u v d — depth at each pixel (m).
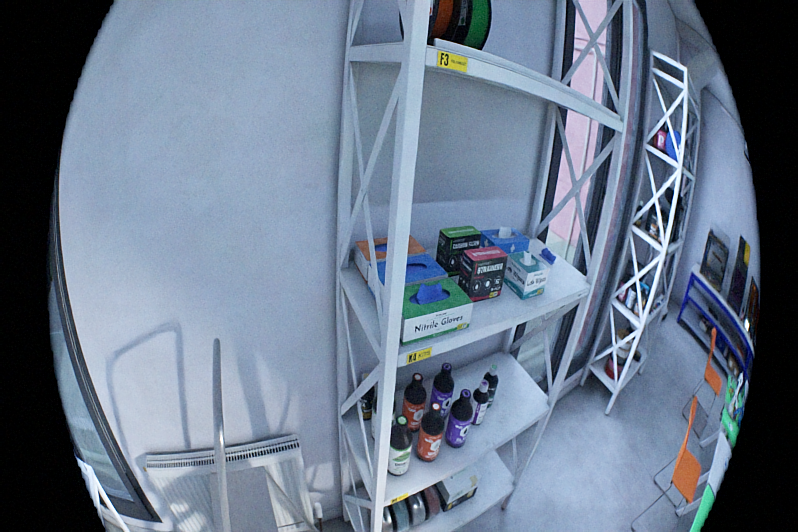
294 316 1.138
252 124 0.841
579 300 1.316
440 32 0.708
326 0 0.797
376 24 0.896
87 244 0.615
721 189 3.041
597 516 1.702
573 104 0.803
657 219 1.951
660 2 1.595
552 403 1.467
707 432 1.992
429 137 1.135
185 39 0.629
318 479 1.523
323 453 1.465
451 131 1.167
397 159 0.639
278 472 1.246
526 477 2.040
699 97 3.022
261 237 0.980
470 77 1.073
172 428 1.018
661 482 1.763
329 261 1.129
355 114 0.853
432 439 1.161
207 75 0.713
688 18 1.483
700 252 3.766
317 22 0.814
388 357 0.799
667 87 1.857
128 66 0.535
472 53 0.618
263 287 1.041
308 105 0.903
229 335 1.034
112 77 0.503
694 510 1.284
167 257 0.829
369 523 1.511
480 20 0.688
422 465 1.205
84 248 0.608
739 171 2.354
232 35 0.706
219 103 0.765
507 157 1.338
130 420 0.889
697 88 1.983
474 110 1.178
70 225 0.532
